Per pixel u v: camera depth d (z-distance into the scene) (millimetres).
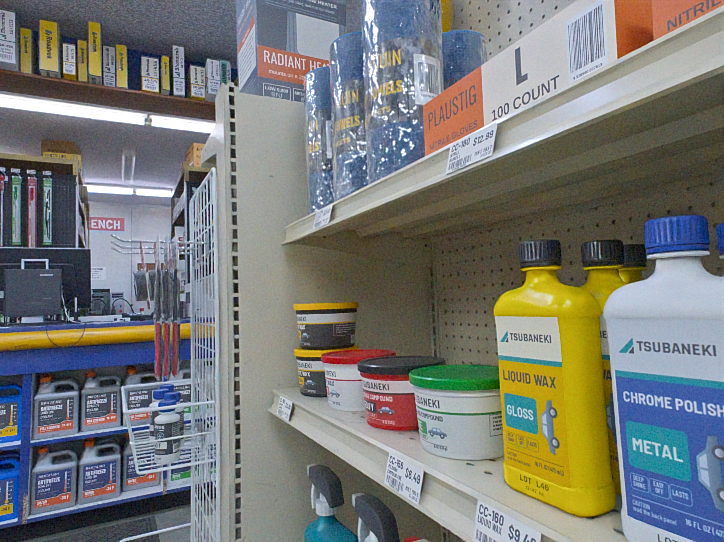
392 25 645
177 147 5275
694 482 276
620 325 310
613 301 317
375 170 652
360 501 726
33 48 2930
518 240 863
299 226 881
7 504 2348
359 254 1012
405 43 639
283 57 1178
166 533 2399
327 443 664
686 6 315
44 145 4873
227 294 901
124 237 7894
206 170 4591
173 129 4747
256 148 953
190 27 3049
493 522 373
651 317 294
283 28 1184
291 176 980
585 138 426
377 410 603
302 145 996
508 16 889
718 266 583
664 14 328
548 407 368
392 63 641
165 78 3090
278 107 980
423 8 649
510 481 401
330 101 862
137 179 6516
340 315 830
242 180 936
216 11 2894
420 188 506
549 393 367
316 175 863
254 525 895
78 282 2804
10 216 3960
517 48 437
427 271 1105
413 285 1086
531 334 381
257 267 935
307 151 887
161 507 2677
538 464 376
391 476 503
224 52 3351
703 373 272
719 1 298
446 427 483
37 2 2787
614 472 387
